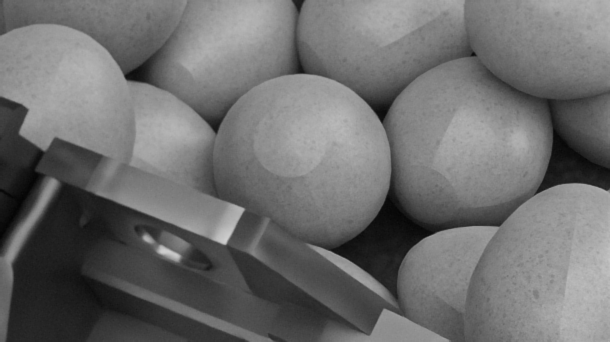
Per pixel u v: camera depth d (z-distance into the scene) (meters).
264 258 0.209
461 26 0.635
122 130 0.546
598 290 0.494
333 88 0.576
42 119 0.527
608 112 0.612
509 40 0.577
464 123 0.594
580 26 0.568
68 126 0.530
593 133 0.619
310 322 0.218
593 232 0.505
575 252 0.499
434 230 0.614
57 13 0.575
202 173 0.596
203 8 0.621
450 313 0.555
